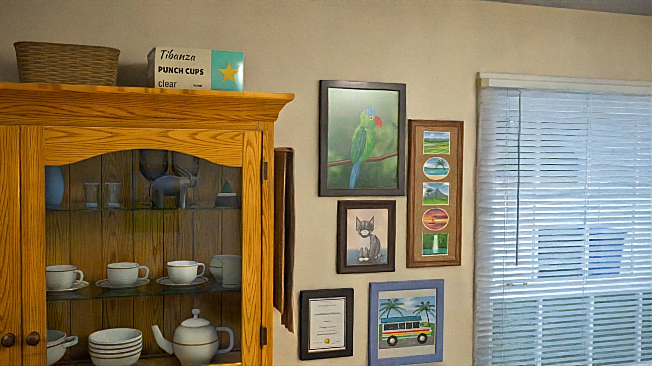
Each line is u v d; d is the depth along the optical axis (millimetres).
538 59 2332
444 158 2220
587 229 2367
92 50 1636
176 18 1954
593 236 2388
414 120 2176
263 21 2032
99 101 1598
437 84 2218
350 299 2134
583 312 2395
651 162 2454
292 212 1821
